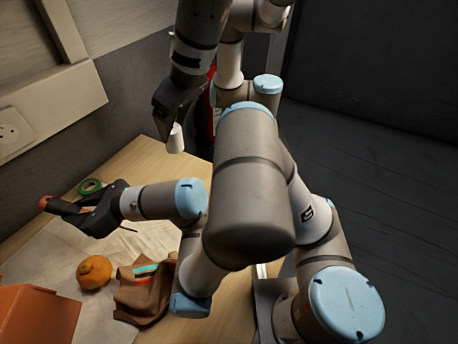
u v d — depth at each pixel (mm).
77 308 471
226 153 221
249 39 1769
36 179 595
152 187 366
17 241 582
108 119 721
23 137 489
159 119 387
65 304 435
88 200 472
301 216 318
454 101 2026
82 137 665
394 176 1954
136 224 618
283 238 170
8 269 536
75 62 544
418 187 1876
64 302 433
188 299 316
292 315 381
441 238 1578
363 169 2004
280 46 2150
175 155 799
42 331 376
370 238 1570
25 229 605
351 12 1971
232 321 473
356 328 273
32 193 600
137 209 367
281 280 503
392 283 1378
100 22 589
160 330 461
